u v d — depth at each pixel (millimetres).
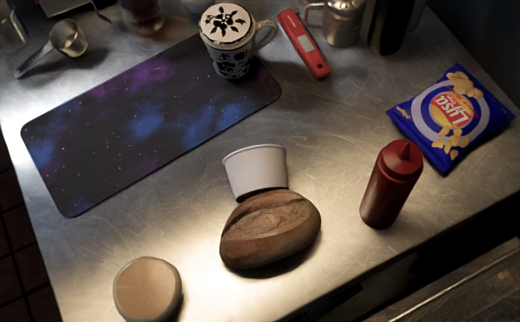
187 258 743
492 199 776
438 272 1574
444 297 574
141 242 756
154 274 683
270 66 897
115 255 748
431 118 793
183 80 883
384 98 862
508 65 944
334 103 859
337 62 898
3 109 867
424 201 776
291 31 910
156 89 875
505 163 802
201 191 791
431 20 936
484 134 799
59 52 919
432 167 802
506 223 1157
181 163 814
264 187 707
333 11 843
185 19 949
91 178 801
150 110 856
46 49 888
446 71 850
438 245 1166
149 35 933
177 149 821
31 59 893
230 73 857
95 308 714
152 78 886
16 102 873
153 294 671
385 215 706
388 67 890
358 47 912
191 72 890
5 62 912
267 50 913
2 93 882
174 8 962
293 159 813
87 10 963
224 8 809
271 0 966
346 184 791
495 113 802
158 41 927
